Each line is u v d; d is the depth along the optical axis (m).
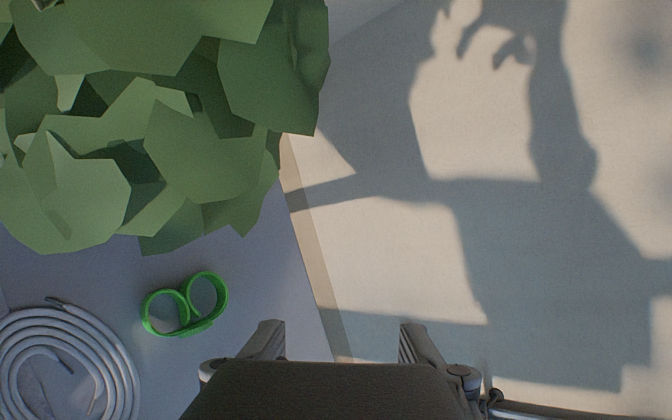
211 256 0.356
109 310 0.292
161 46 0.105
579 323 0.626
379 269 0.943
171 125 0.147
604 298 0.584
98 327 0.282
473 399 0.131
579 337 0.632
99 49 0.098
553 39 0.535
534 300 0.680
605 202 0.549
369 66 0.796
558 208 0.607
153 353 0.312
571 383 0.661
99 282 0.289
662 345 0.523
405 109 0.766
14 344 0.237
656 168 0.480
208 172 0.160
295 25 0.160
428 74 0.707
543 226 0.634
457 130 0.700
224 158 0.165
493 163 0.668
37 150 0.119
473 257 0.750
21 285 0.249
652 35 0.429
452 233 0.770
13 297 0.243
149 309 0.314
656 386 0.539
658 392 0.538
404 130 0.782
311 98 0.175
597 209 0.561
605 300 0.584
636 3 0.429
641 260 0.527
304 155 1.020
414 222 0.829
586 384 0.639
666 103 0.445
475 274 0.757
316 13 0.166
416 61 0.716
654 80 0.448
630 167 0.508
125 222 0.160
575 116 0.548
